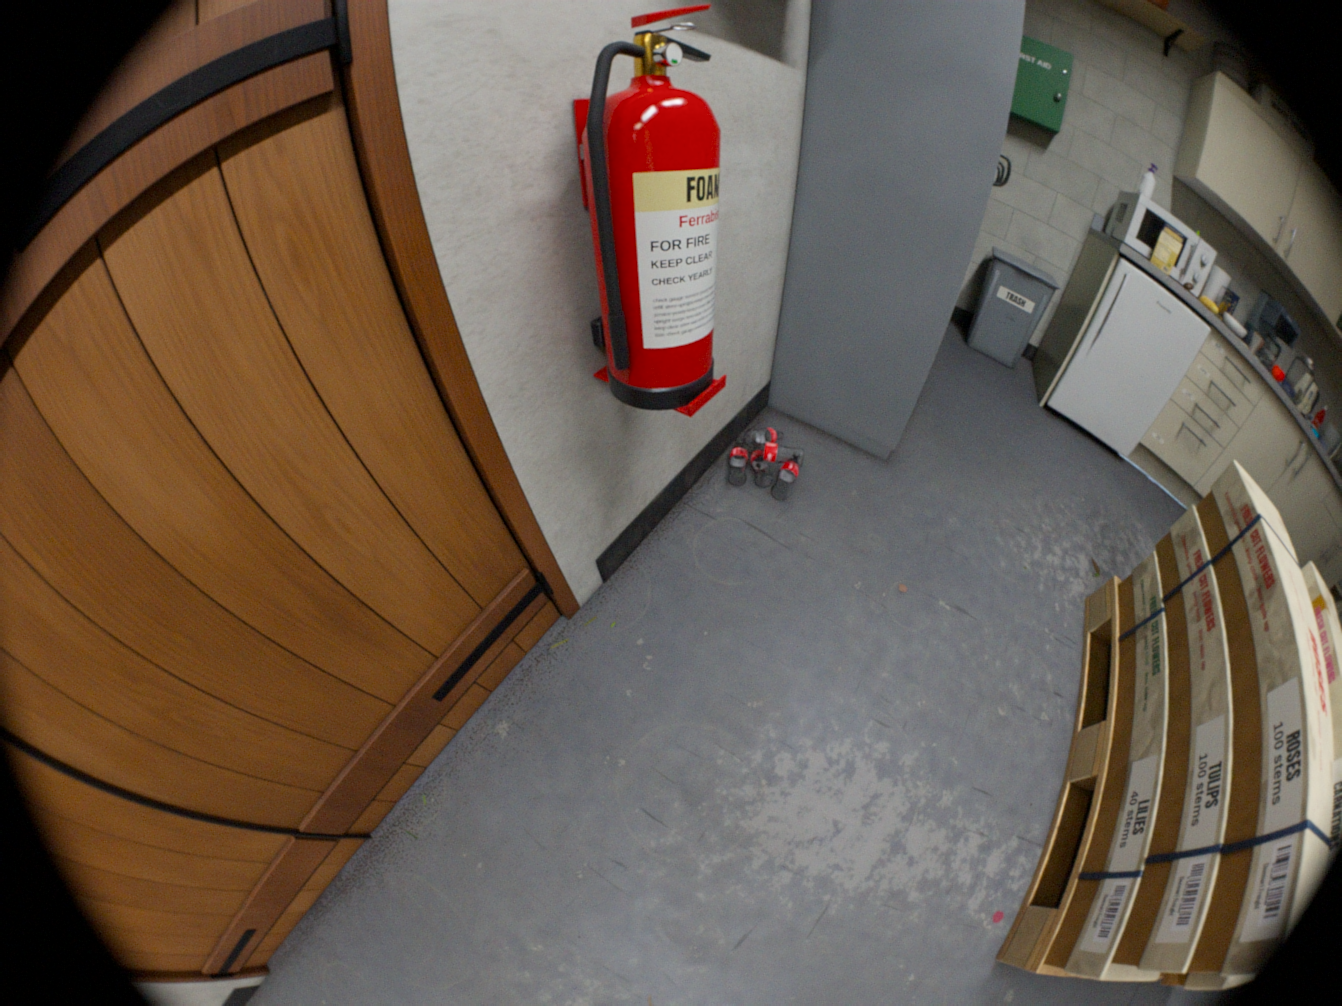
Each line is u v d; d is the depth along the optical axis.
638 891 0.534
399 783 0.566
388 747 0.503
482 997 0.339
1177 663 0.396
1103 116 0.577
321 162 0.154
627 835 0.602
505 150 0.277
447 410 0.427
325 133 0.138
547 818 0.611
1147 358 0.918
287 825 0.318
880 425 1.118
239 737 0.247
